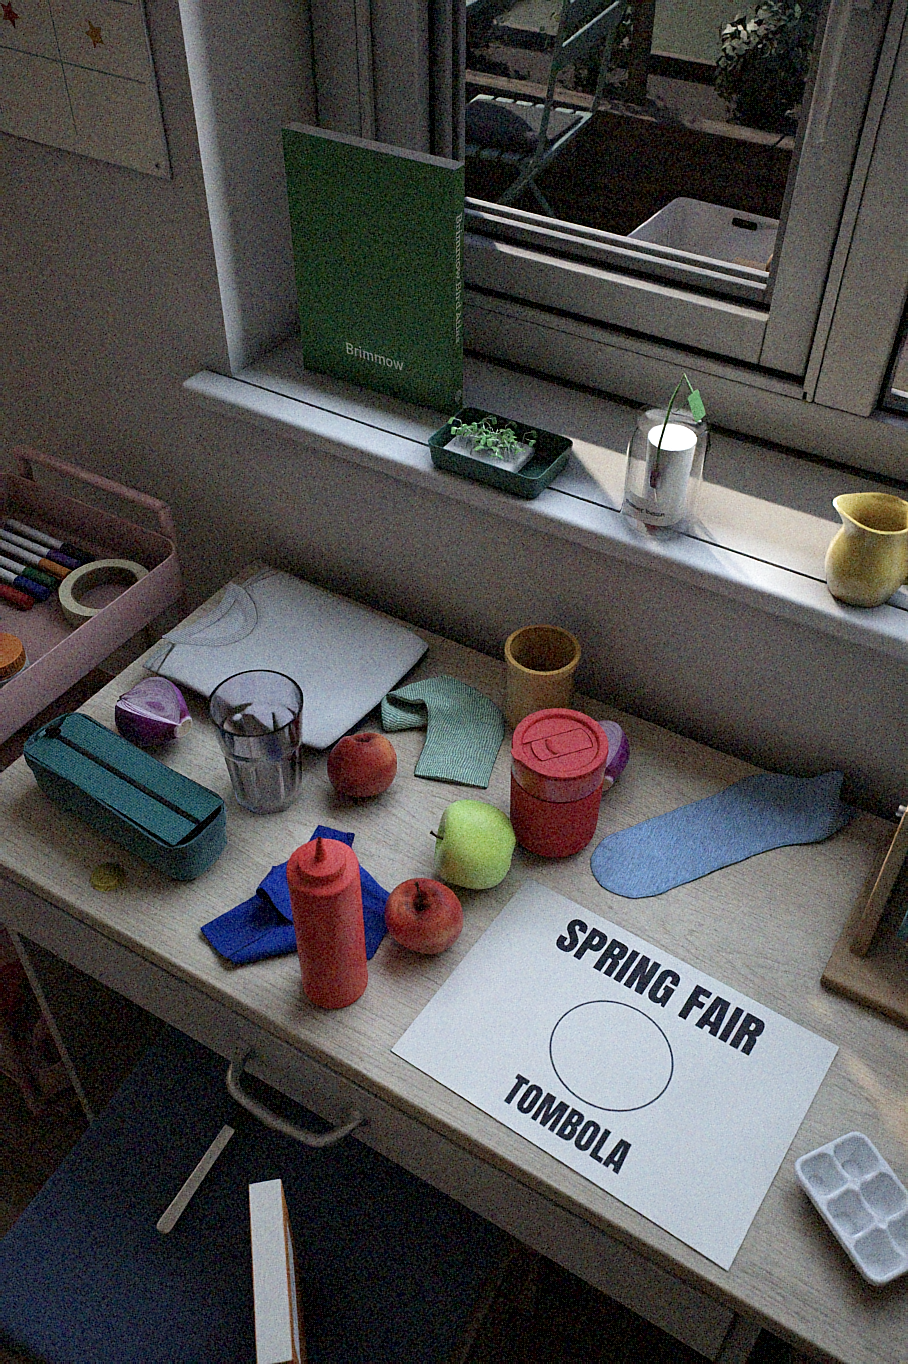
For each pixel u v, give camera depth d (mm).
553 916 1085
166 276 1279
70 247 1331
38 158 1276
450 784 1198
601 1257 934
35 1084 1604
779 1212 900
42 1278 1099
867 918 1024
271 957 1054
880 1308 854
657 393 1259
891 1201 898
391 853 1136
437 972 1044
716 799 1183
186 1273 1102
